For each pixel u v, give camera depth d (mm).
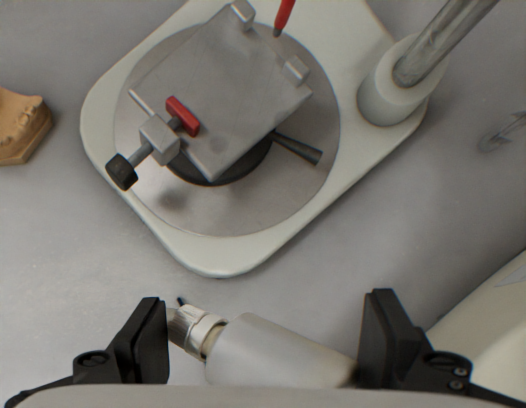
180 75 308
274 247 369
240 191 366
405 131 345
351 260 382
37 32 397
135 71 368
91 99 376
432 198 367
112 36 389
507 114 356
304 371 134
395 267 377
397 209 372
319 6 345
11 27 400
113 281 409
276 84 300
